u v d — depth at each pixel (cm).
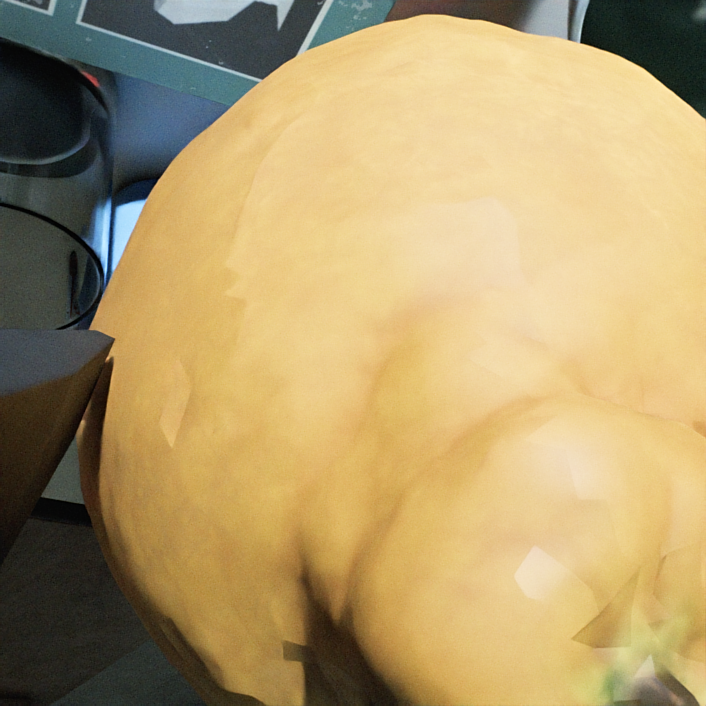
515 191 6.2
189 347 6.8
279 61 34.0
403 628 5.1
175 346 6.9
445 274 6.0
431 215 6.1
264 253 6.6
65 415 6.4
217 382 6.5
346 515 5.8
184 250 7.2
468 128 6.6
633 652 5.0
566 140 6.7
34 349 5.9
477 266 6.0
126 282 7.9
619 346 5.9
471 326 5.8
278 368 6.2
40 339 6.3
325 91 7.3
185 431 6.7
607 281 6.1
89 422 7.9
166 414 6.8
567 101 7.0
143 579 7.3
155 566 7.1
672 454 5.3
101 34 32.5
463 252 6.0
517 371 5.6
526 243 6.0
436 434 5.6
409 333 6.0
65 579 83.2
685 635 5.2
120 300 7.9
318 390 6.1
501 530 5.0
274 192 6.8
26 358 5.7
